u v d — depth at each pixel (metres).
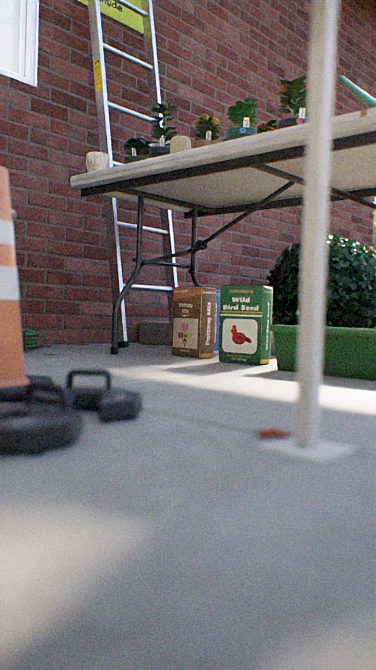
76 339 3.048
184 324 2.373
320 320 0.764
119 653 0.299
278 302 3.524
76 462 0.671
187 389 1.356
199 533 0.466
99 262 3.136
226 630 0.324
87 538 0.448
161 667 0.288
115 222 2.779
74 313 3.029
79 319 3.053
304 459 0.720
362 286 3.368
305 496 0.573
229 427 0.922
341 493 0.587
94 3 2.874
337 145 1.658
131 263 3.305
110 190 2.341
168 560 0.413
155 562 0.409
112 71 3.136
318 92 0.749
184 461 0.692
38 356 2.152
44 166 2.856
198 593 0.366
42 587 0.367
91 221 3.080
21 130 2.754
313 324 0.755
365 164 1.996
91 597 0.356
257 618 0.338
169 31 3.435
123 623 0.328
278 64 4.261
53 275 2.923
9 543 0.433
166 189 2.509
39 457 0.688
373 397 1.329
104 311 3.174
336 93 4.895
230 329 2.154
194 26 3.589
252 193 2.530
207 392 1.316
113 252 2.777
